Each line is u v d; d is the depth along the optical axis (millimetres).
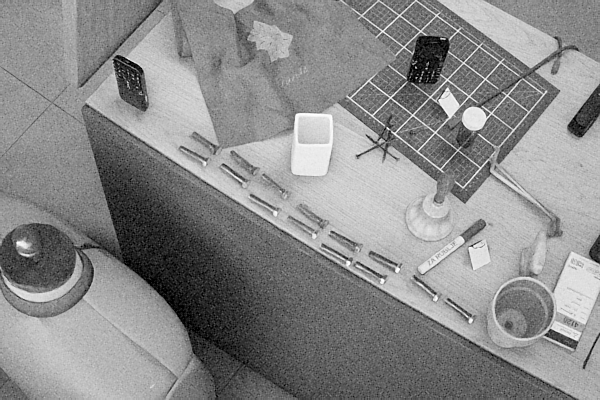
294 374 1914
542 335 1163
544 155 1452
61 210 2382
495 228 1372
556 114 1501
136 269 2064
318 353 1693
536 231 1366
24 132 2531
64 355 1370
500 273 1324
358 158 1449
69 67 1487
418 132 1443
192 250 1691
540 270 1221
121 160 1573
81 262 1415
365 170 1441
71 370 1370
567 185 1416
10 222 1510
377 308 1346
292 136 1481
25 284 1314
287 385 2026
